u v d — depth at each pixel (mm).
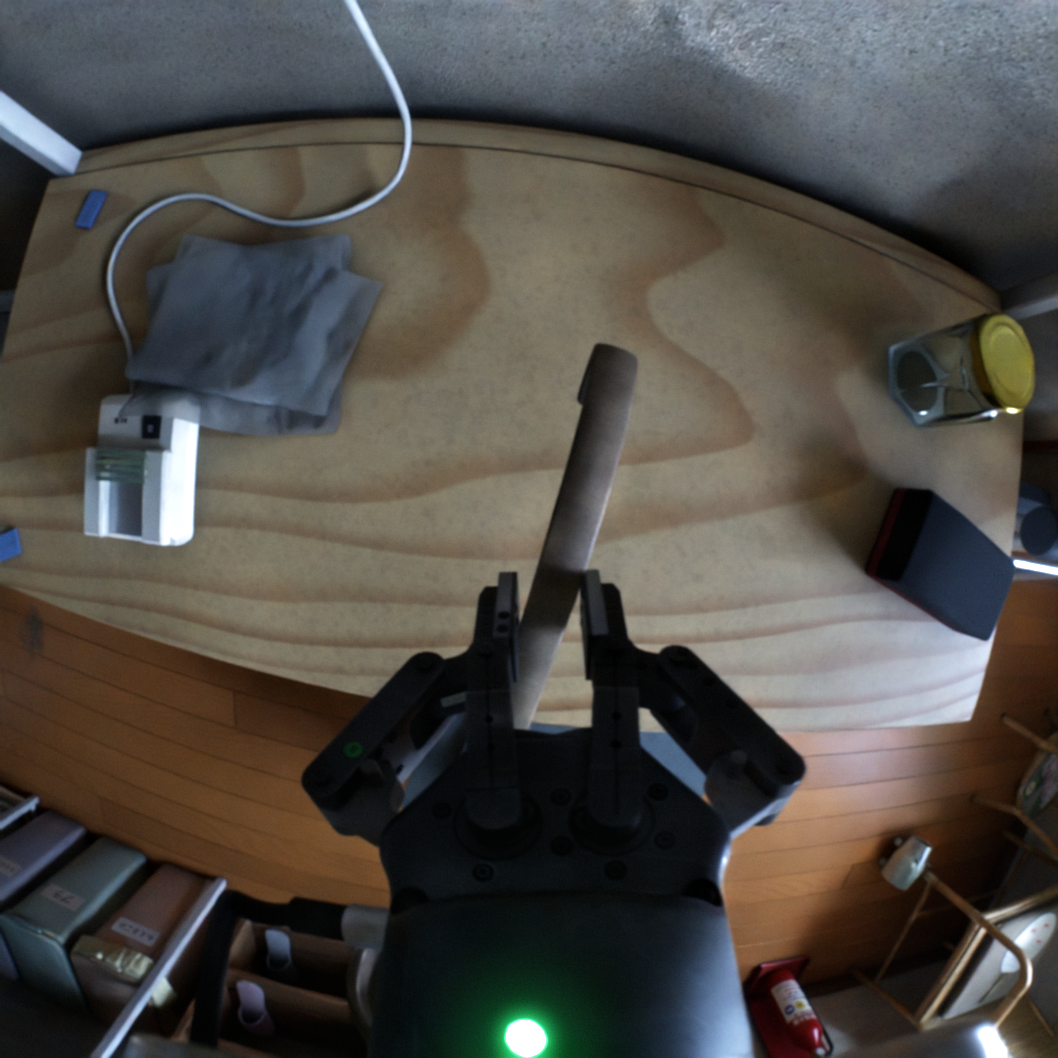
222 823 1028
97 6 153
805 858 1119
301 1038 827
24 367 284
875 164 264
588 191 302
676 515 319
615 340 310
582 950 60
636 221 305
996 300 323
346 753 120
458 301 303
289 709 1017
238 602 308
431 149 294
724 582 324
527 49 235
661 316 310
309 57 236
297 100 283
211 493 303
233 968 814
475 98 290
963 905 862
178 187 283
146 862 1022
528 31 218
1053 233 240
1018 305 304
